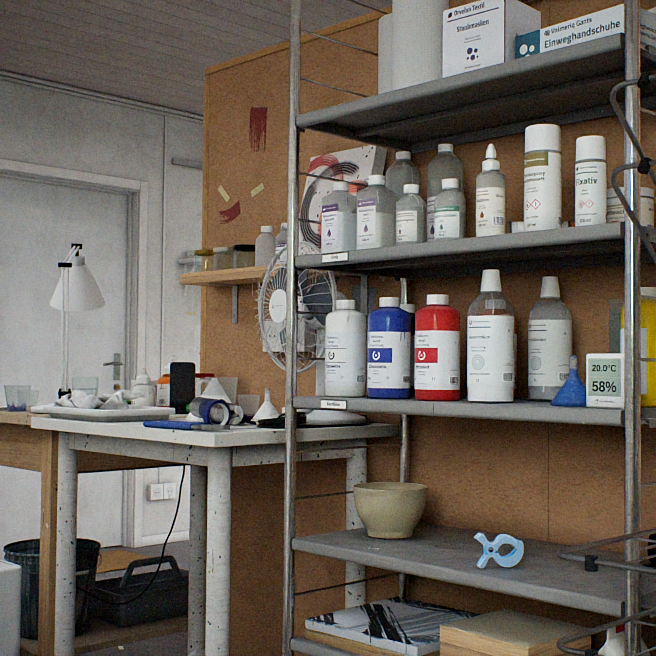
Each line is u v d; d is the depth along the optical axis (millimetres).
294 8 2163
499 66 1768
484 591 2239
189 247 5870
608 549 2023
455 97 1991
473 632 1831
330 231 2118
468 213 2306
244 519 2844
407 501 2087
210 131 3018
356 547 2016
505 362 1825
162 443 2263
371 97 1991
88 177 5393
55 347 5337
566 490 2097
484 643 1803
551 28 1795
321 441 2326
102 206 5556
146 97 5550
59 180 5300
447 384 1914
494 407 1752
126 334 5636
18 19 4311
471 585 1775
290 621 2114
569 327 1965
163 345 5719
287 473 2126
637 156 1576
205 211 3020
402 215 1972
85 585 2956
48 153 5245
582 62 1755
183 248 5840
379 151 2473
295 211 2147
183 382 2821
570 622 2079
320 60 2681
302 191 2715
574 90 1886
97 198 5534
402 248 1918
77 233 5443
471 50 1888
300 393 2694
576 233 1645
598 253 2014
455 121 2185
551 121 2128
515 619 1929
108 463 2845
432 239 2169
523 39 1843
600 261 2033
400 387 2004
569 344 1964
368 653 1978
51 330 5323
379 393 2004
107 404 2566
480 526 2252
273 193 2801
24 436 2840
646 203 1830
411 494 2090
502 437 2218
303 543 2088
